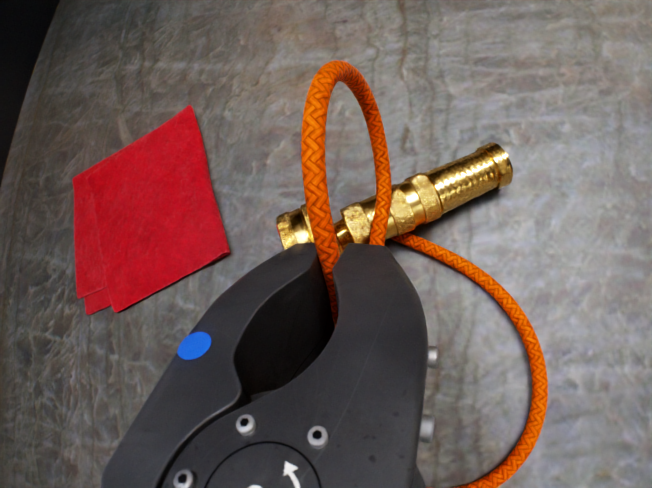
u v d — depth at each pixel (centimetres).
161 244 26.7
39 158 36.0
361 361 8.1
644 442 15.8
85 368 27.3
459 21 24.5
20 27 39.4
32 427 28.0
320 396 7.5
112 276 27.5
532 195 20.4
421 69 24.4
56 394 27.8
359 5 27.4
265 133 27.0
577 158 20.1
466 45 23.9
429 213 19.3
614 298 17.9
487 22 23.8
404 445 6.3
